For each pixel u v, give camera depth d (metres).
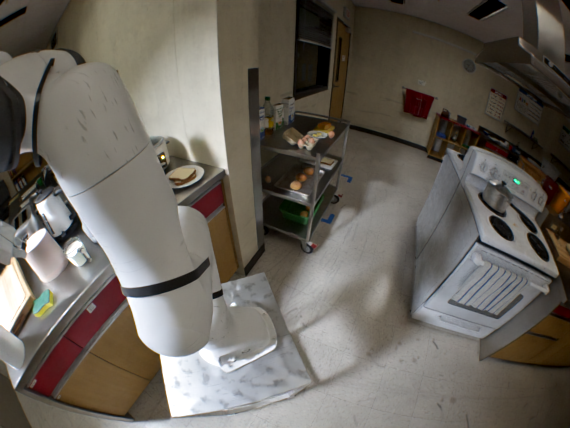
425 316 1.250
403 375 1.065
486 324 0.995
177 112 0.957
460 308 1.049
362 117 4.123
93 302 0.557
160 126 1.078
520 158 2.051
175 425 0.807
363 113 4.057
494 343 0.922
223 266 1.385
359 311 1.448
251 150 1.173
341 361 1.184
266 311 0.609
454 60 2.409
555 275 0.516
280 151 1.318
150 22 0.641
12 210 1.074
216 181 1.020
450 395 0.874
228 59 0.737
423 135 3.688
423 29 2.336
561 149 1.659
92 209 0.146
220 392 0.426
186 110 0.924
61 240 0.634
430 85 2.999
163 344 0.201
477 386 0.851
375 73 3.402
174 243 0.220
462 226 1.008
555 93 0.325
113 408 0.629
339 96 3.501
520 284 0.660
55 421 0.440
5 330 0.209
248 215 1.403
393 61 3.072
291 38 1.489
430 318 1.238
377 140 3.998
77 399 0.426
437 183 1.703
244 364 0.482
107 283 0.612
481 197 1.004
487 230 0.760
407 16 2.309
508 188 0.894
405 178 2.897
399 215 2.256
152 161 0.186
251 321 0.502
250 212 1.414
